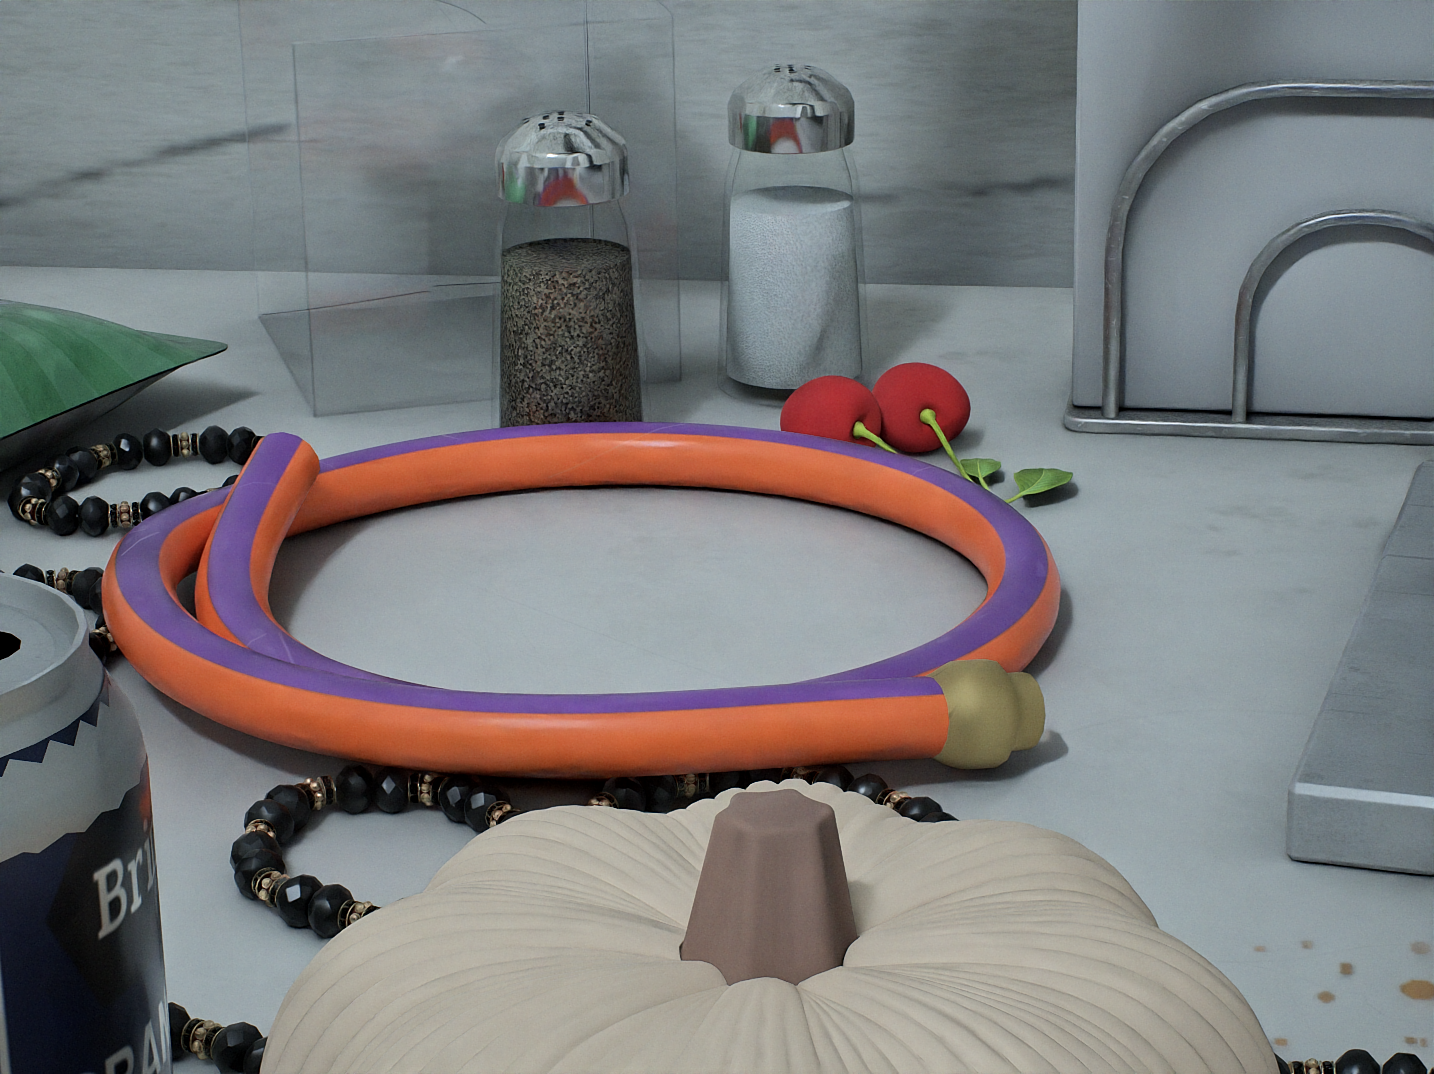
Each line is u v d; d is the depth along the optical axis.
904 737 0.654
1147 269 0.870
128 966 0.415
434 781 0.656
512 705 0.644
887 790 0.647
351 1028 0.377
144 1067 0.422
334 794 0.657
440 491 0.829
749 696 0.645
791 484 0.825
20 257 1.081
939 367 0.936
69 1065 0.408
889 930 0.386
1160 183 0.862
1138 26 0.850
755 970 0.376
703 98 1.032
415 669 0.730
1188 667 0.724
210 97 1.054
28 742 0.399
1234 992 0.383
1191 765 0.674
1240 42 0.846
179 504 0.774
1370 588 0.724
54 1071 0.406
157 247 1.073
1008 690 0.661
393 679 0.683
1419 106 0.844
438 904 0.387
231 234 1.068
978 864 0.399
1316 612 0.753
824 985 0.374
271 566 0.758
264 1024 0.578
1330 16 0.840
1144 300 0.873
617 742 0.640
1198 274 0.868
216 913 0.619
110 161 1.066
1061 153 1.022
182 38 1.049
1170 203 0.863
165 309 1.006
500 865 0.404
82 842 0.403
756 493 0.837
